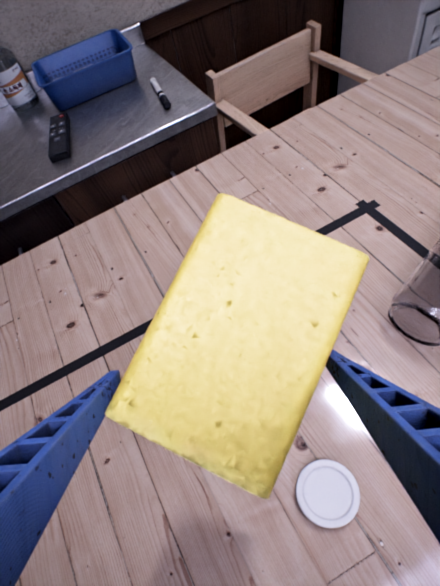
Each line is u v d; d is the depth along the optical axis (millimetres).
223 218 148
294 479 408
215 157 742
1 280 664
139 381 136
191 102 820
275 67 1171
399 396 108
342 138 704
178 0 1018
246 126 1040
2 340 589
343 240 573
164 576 381
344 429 427
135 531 409
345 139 701
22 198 750
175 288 144
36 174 779
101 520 421
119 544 404
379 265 537
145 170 846
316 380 136
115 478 443
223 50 1177
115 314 576
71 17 933
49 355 557
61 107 896
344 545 368
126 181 843
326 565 362
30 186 759
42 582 397
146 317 562
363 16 1159
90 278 627
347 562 360
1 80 869
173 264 610
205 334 139
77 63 967
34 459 91
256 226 147
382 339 477
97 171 786
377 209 595
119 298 592
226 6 1088
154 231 660
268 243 145
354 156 671
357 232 577
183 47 1114
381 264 538
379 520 374
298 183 659
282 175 678
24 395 528
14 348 576
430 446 79
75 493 442
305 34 1147
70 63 960
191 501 415
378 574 350
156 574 383
